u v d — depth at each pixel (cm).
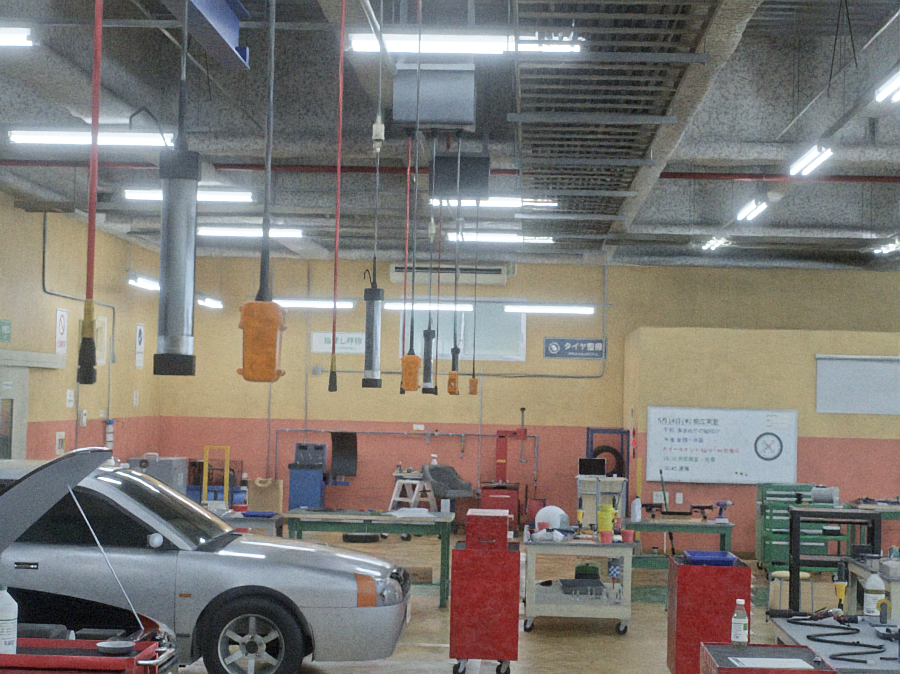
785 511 1894.5
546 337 2410.9
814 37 1347.7
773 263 2375.6
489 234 1915.0
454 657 1138.7
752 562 2022.7
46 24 879.7
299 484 2323.1
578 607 1366.7
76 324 1974.9
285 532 2284.5
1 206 1686.9
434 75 937.5
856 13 1267.6
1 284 1692.6
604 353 2404.2
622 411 2403.0
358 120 1360.6
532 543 1367.2
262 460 2422.1
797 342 2058.5
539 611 1367.9
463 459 2409.9
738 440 2056.1
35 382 1816.7
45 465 739.2
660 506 1804.6
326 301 2271.4
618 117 1044.3
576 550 1368.5
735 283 2402.9
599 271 2411.8
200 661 1183.8
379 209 1663.3
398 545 2130.4
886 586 1163.9
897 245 1857.1
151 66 1334.4
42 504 847.8
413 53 1360.5
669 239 1849.8
